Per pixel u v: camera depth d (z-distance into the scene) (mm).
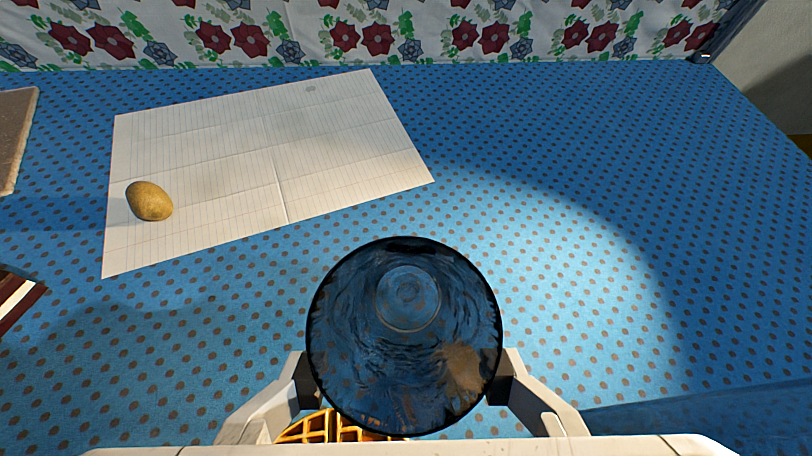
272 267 376
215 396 304
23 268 359
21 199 406
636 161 504
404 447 91
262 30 528
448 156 487
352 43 564
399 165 472
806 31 772
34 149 450
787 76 882
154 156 455
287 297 358
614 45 629
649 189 474
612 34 609
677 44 644
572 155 503
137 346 323
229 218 408
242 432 102
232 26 518
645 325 364
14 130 455
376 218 421
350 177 454
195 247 384
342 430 281
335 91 554
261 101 530
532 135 523
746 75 865
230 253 383
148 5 480
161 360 318
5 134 450
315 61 583
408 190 448
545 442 93
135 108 505
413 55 596
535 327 356
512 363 131
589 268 399
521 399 124
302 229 406
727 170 505
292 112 520
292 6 504
